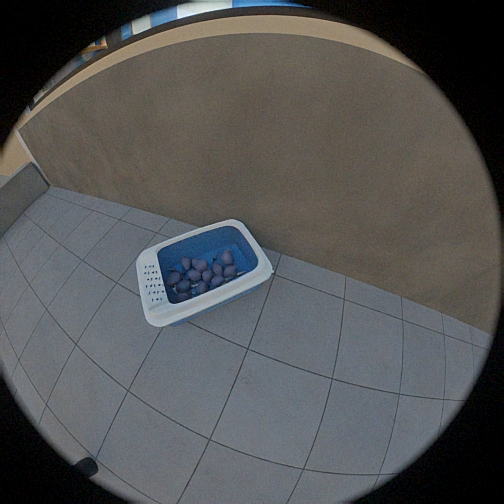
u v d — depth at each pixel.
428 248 0.511
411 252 0.571
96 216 1.146
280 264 0.918
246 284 0.667
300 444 0.466
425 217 0.437
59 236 1.037
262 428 0.510
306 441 0.471
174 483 0.362
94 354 0.624
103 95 0.481
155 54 0.328
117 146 0.726
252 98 0.403
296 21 0.191
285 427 0.509
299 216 0.701
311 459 0.426
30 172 1.213
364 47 0.186
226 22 0.228
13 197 1.108
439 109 0.197
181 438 0.477
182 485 0.361
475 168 0.224
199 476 0.391
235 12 0.219
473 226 0.333
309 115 0.389
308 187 0.579
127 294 0.802
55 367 0.553
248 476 0.398
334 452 0.431
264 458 0.441
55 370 0.545
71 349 0.619
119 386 0.564
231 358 0.660
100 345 0.651
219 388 0.594
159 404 0.544
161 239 1.007
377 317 0.745
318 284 0.852
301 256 0.905
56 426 0.391
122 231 1.048
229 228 0.887
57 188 1.501
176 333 0.710
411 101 0.229
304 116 0.396
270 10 0.199
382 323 0.726
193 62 0.344
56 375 0.533
